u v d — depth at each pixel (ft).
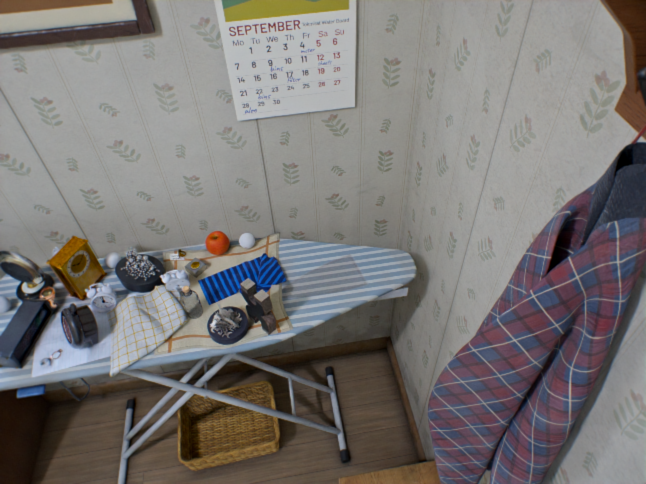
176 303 3.949
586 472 2.308
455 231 3.595
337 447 5.948
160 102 3.689
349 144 4.255
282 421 6.192
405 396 6.135
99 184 4.139
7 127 3.638
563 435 2.180
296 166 4.337
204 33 3.372
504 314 1.881
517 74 2.414
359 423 6.139
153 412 5.616
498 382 2.153
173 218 4.546
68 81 3.462
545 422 2.167
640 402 1.864
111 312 3.958
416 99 4.033
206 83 3.638
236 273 4.179
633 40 1.441
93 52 3.345
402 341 5.974
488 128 2.816
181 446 5.659
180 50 3.430
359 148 4.304
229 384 6.563
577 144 2.022
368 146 4.304
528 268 2.043
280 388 6.497
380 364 6.684
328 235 5.053
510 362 2.049
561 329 1.893
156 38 3.345
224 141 4.029
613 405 2.031
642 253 1.589
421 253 4.580
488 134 2.827
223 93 3.718
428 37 3.578
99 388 6.410
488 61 2.699
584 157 1.988
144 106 3.692
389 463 5.800
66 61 3.360
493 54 2.630
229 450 5.970
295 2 3.288
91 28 3.174
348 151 4.309
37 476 5.842
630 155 1.569
